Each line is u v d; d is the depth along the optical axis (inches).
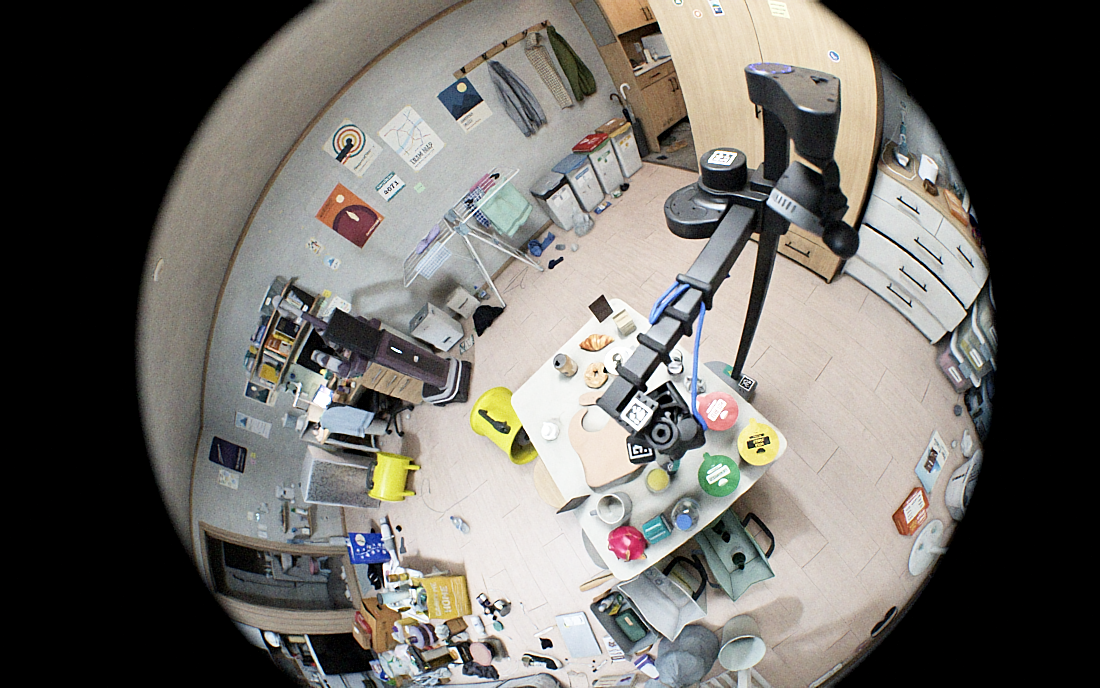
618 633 35.96
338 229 65.02
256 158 25.91
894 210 21.73
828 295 45.00
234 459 64.01
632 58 70.76
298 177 47.35
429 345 112.78
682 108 83.74
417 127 59.64
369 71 39.50
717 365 47.81
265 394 74.68
